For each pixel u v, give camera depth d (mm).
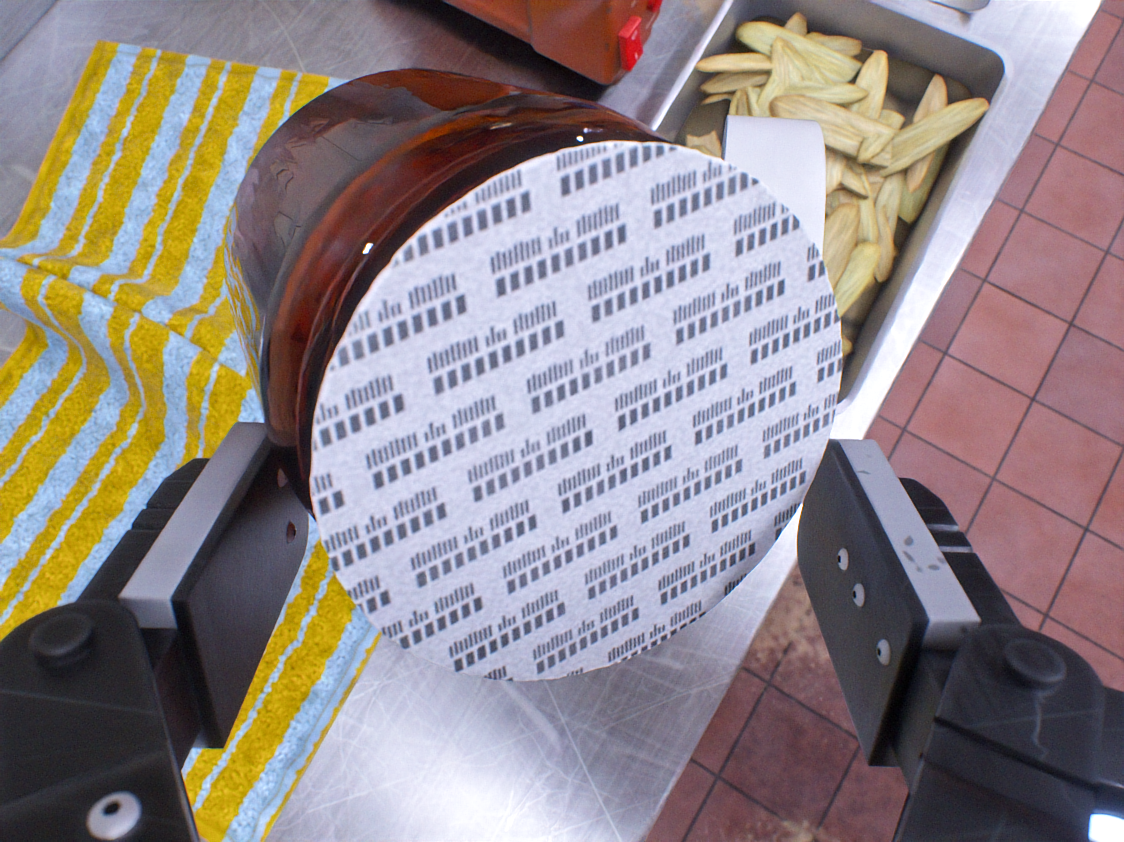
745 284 97
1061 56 573
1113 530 1318
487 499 94
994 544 1318
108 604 82
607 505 101
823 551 114
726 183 90
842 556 105
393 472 88
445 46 594
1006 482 1345
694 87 545
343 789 461
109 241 556
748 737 1253
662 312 93
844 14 554
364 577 91
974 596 94
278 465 111
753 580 484
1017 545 1317
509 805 456
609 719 466
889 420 1380
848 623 103
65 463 514
